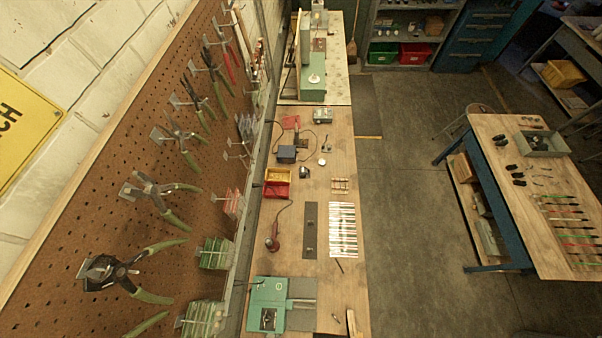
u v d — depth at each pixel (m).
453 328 1.839
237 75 1.011
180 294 0.613
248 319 1.052
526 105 3.143
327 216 1.477
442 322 1.864
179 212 0.599
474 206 2.147
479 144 1.966
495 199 1.741
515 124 1.933
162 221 0.531
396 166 2.687
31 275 0.279
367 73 3.636
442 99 3.261
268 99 1.690
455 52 3.242
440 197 2.456
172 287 0.576
